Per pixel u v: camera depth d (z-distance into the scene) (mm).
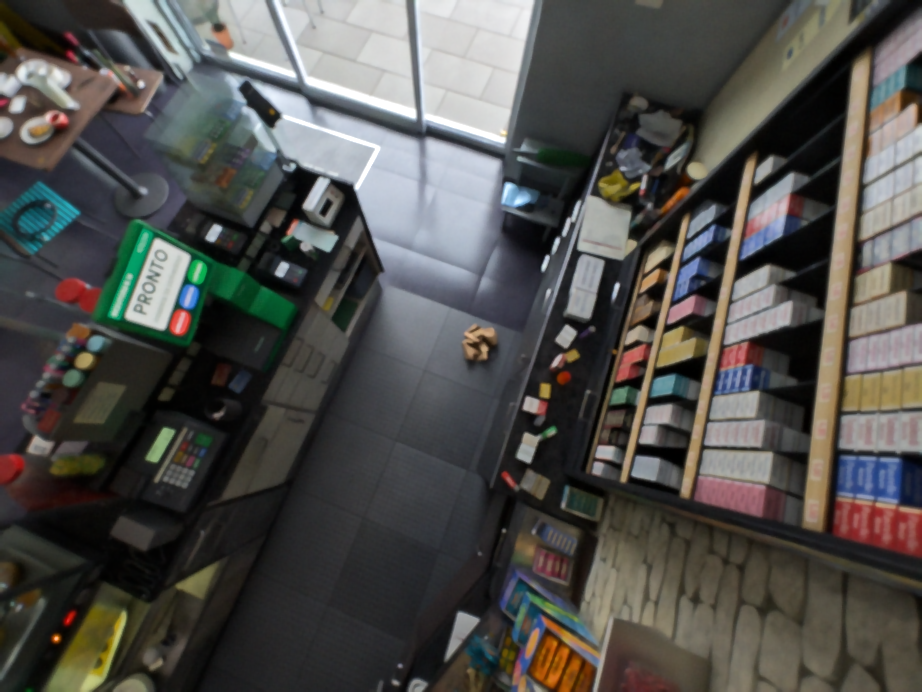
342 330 2115
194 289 1097
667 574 839
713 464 680
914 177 511
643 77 1692
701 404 757
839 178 690
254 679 1870
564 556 1229
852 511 436
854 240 560
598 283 1440
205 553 1415
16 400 2252
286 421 1683
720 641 653
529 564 1253
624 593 973
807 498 481
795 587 564
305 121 2844
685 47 1529
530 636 908
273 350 1357
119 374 1078
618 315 1352
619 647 662
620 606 968
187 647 1560
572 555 1261
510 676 1153
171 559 1192
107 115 2855
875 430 441
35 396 939
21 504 952
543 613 1021
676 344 961
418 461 2162
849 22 948
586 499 1265
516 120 2153
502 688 1138
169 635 1506
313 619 1943
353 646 1910
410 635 1787
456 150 2774
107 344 1021
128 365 1096
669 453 904
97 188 2672
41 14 2863
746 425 635
